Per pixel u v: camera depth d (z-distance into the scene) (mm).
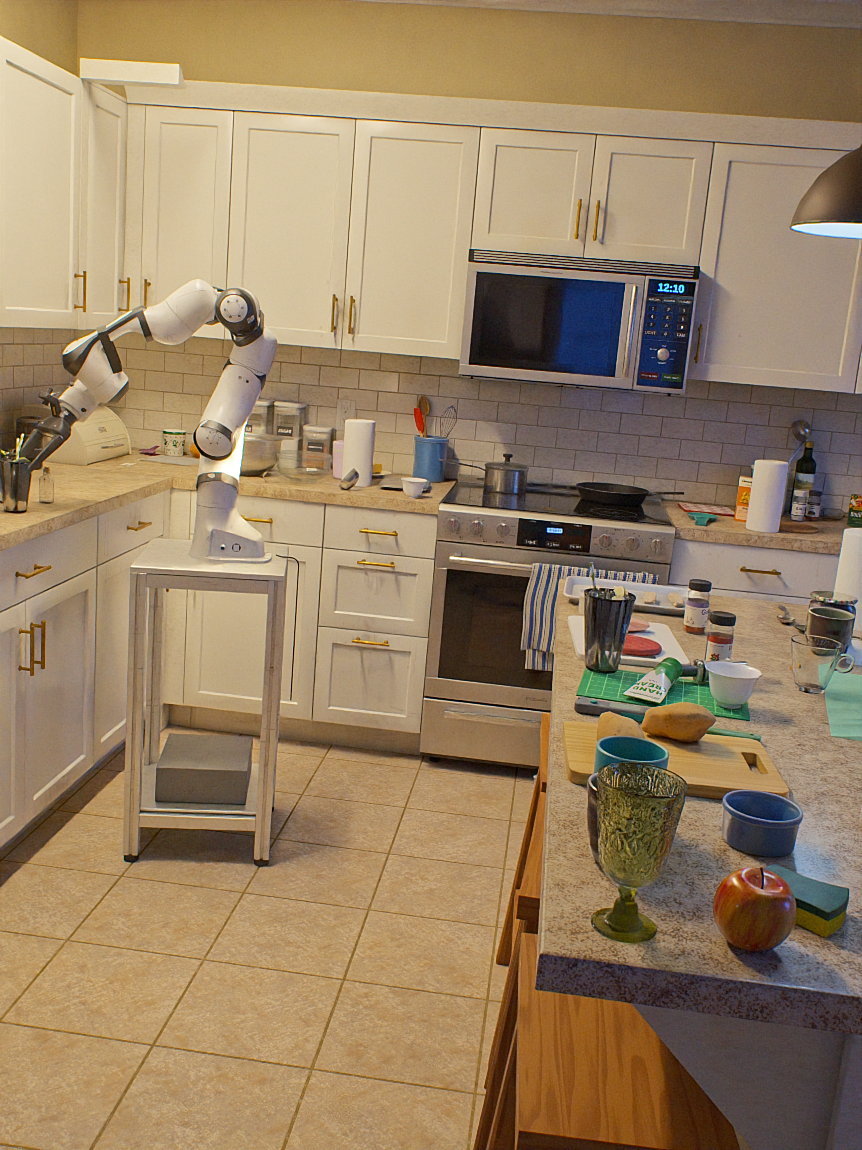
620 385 3801
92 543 3219
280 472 4137
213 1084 2218
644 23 3947
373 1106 2194
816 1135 1116
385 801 3604
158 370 4390
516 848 3351
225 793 3120
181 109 3872
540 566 3627
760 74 3936
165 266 3995
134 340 4377
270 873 3076
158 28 4142
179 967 2602
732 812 1296
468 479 4283
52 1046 2290
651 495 4040
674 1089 1336
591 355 3808
